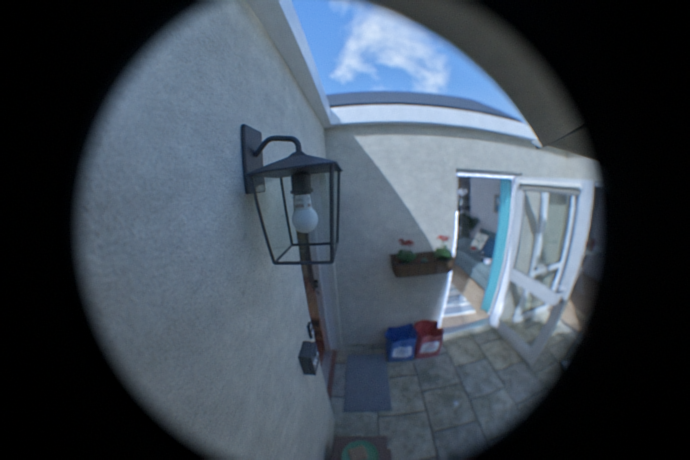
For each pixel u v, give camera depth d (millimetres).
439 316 1912
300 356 586
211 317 235
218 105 253
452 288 2981
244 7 227
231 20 208
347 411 1187
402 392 1319
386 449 624
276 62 474
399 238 1735
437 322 1836
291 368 509
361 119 1440
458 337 1859
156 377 107
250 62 325
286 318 542
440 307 1881
